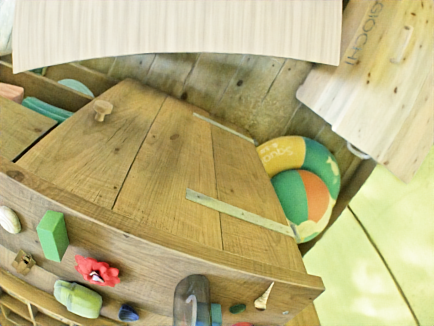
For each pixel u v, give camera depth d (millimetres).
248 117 986
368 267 832
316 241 1188
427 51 504
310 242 1225
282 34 340
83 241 278
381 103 583
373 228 893
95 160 370
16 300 344
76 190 299
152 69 882
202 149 599
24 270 307
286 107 974
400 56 485
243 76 912
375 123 610
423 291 551
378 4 560
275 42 345
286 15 325
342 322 807
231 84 924
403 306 596
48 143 340
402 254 707
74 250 285
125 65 866
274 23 332
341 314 835
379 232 855
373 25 572
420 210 700
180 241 306
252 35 340
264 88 936
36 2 276
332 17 324
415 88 560
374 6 579
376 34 553
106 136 443
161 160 468
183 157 520
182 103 842
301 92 891
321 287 348
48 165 304
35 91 576
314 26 333
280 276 333
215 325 315
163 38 336
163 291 324
